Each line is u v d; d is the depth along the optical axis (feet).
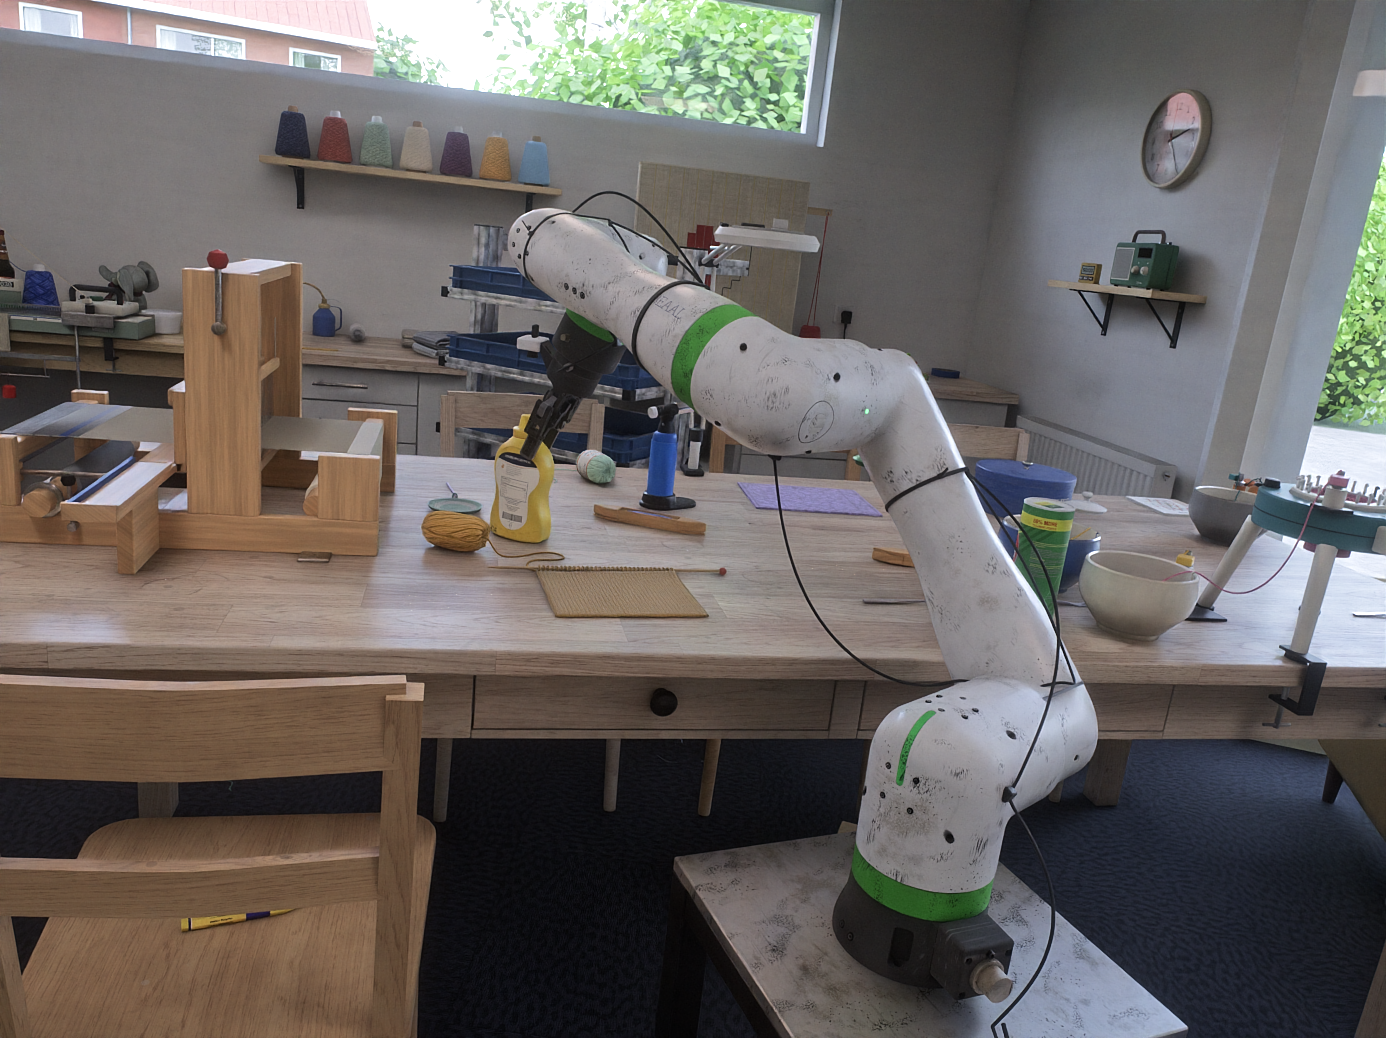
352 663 3.772
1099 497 7.839
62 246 11.777
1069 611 5.044
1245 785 8.938
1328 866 7.778
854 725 4.495
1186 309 10.006
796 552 5.551
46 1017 3.232
